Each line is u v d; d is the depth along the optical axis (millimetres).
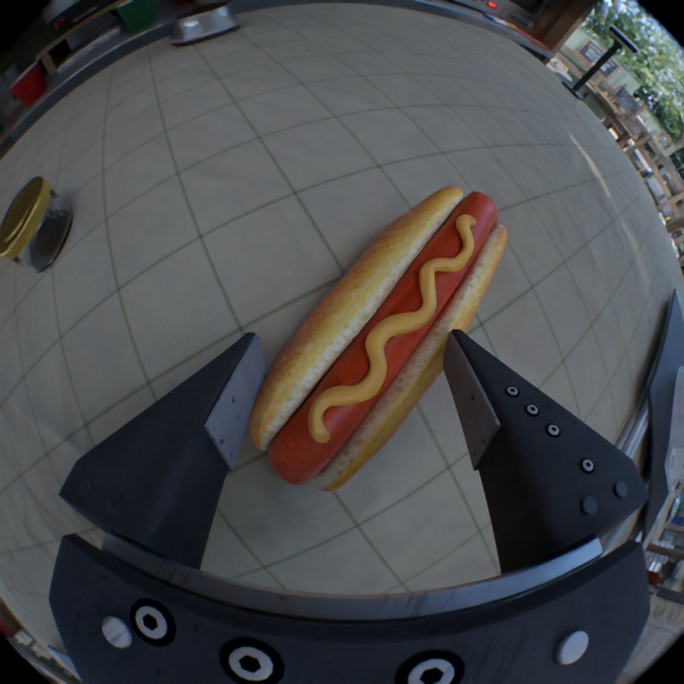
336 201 149
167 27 170
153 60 152
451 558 130
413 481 134
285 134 152
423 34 220
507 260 162
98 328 119
